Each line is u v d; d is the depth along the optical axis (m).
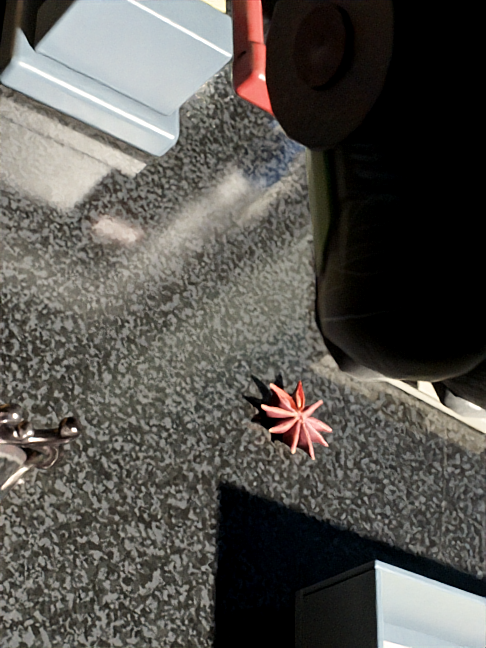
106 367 0.377
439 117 0.073
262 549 0.387
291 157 0.502
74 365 0.368
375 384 0.470
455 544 0.458
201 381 0.404
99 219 0.405
